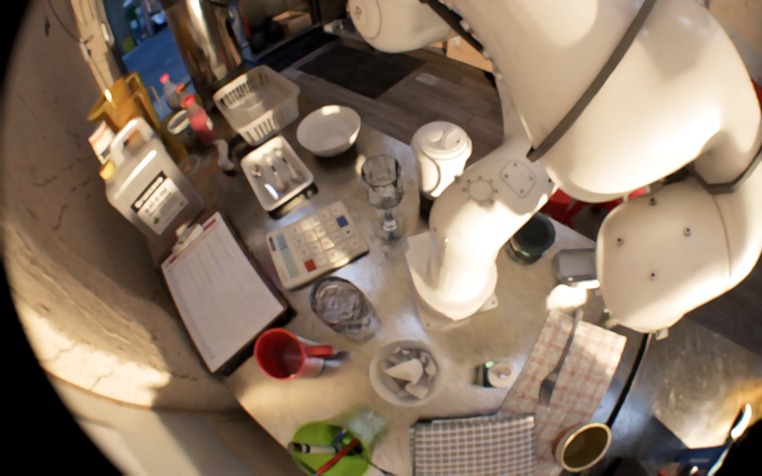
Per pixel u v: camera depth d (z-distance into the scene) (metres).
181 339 0.327
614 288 0.106
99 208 0.441
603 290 0.116
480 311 0.427
